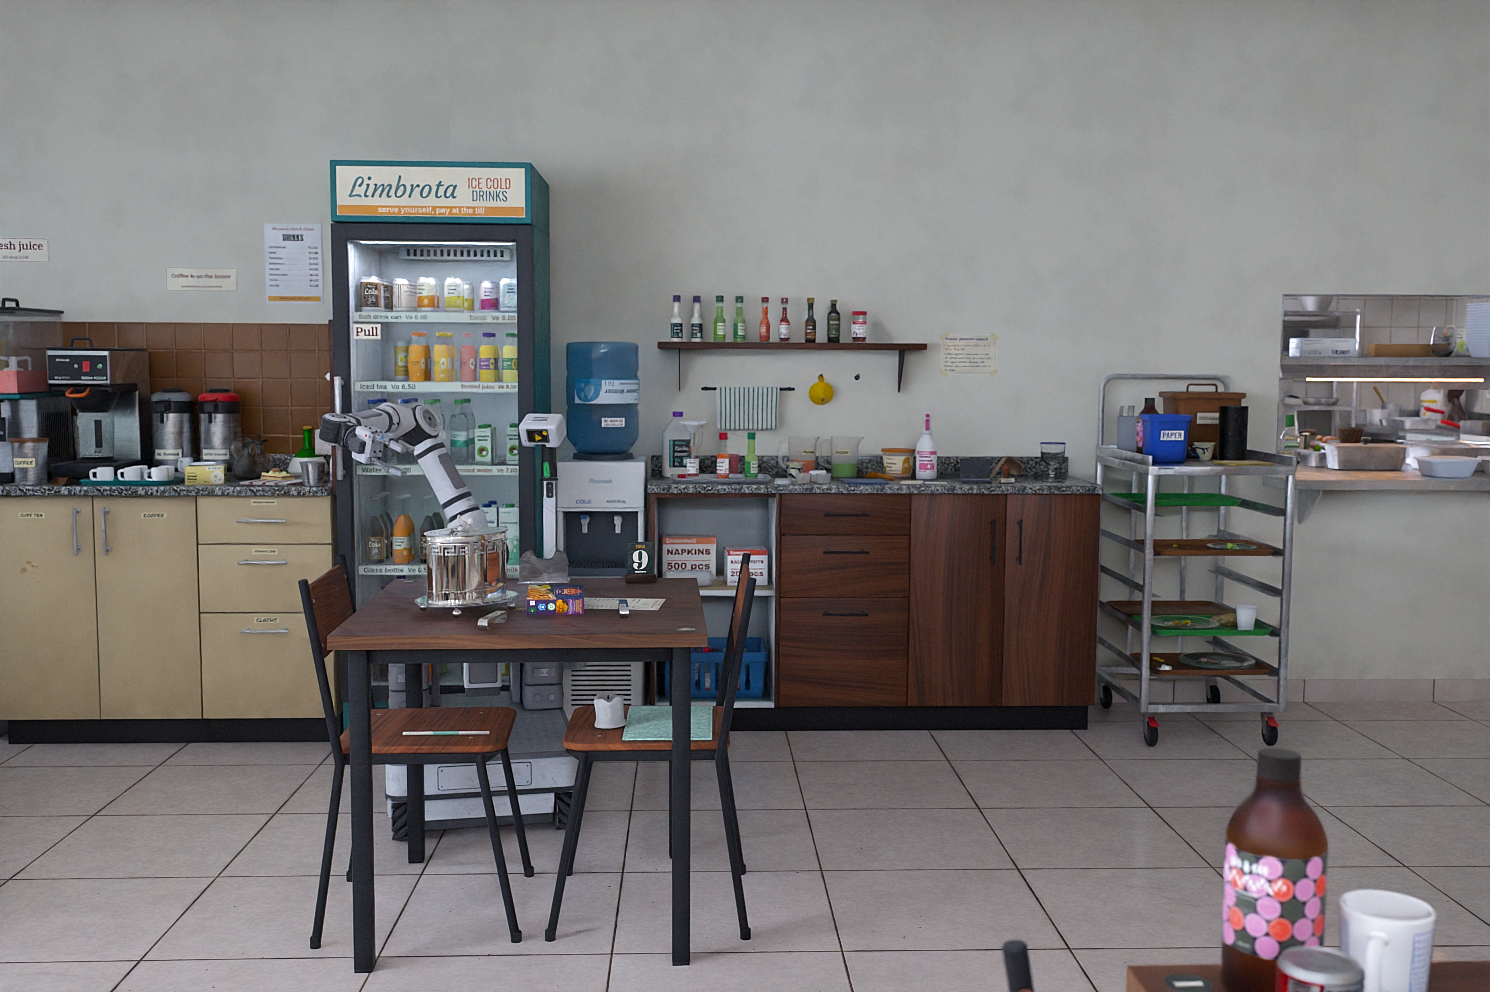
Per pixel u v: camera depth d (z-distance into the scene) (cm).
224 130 536.0
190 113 534.9
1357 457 590.8
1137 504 514.5
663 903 356.3
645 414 552.6
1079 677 519.8
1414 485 545.4
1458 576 572.3
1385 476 560.1
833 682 516.1
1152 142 550.9
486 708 365.0
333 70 535.6
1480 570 572.4
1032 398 558.3
